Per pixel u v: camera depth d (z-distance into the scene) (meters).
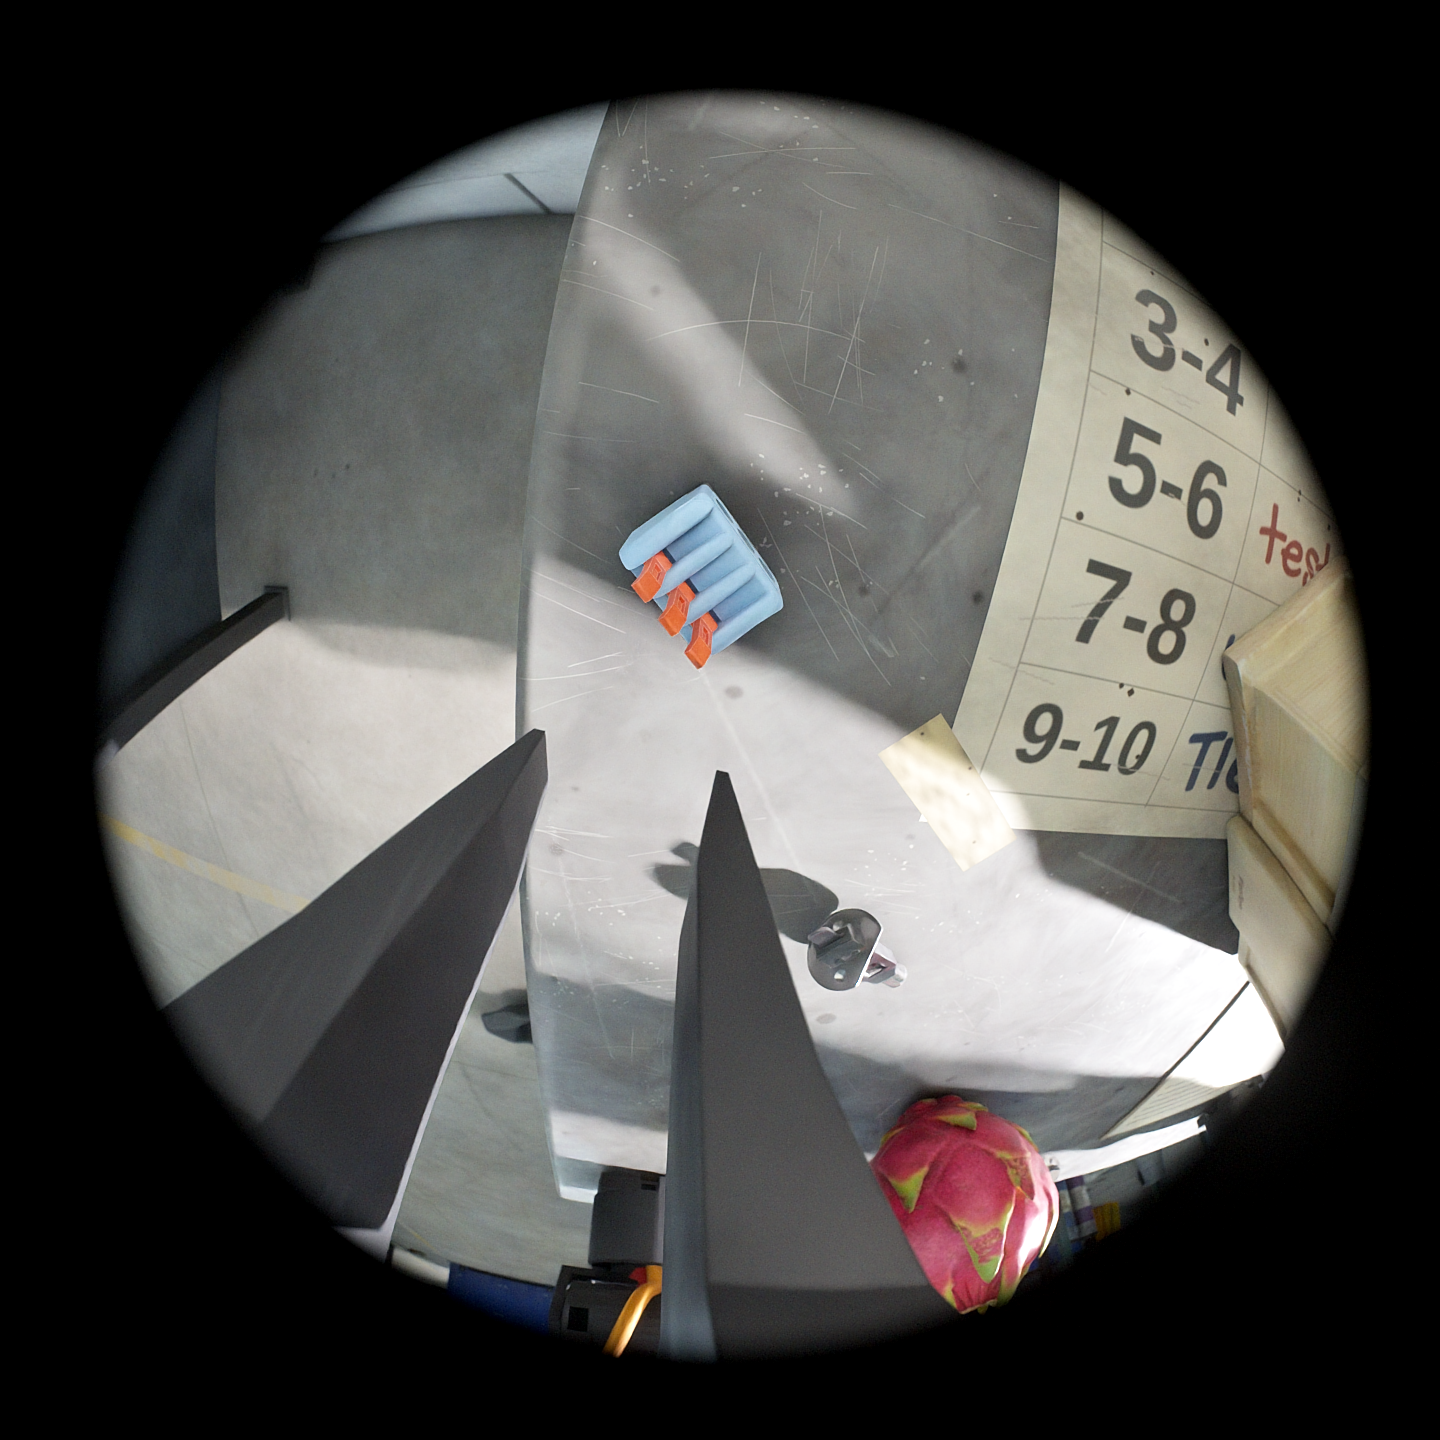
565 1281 0.217
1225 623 0.130
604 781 0.153
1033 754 0.150
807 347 0.105
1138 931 0.190
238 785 1.084
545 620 0.133
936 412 0.111
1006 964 0.192
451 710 0.999
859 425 0.113
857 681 0.141
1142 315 0.094
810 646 0.137
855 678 0.140
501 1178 2.159
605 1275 0.227
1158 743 0.149
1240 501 0.113
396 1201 0.053
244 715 0.999
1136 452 0.111
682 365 0.107
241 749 1.038
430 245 0.622
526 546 0.126
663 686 0.141
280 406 0.720
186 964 1.500
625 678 0.140
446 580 0.889
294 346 0.670
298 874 1.207
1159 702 0.142
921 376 0.107
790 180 0.086
